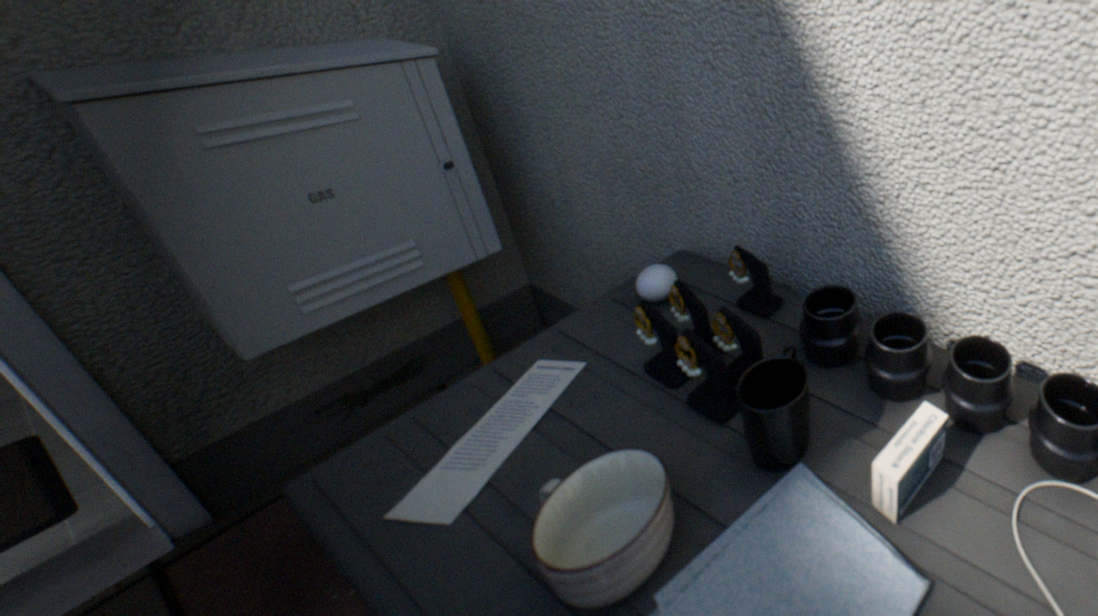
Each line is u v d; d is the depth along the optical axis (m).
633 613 0.437
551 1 0.945
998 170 0.632
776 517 0.507
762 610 0.435
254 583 0.905
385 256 0.996
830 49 0.687
